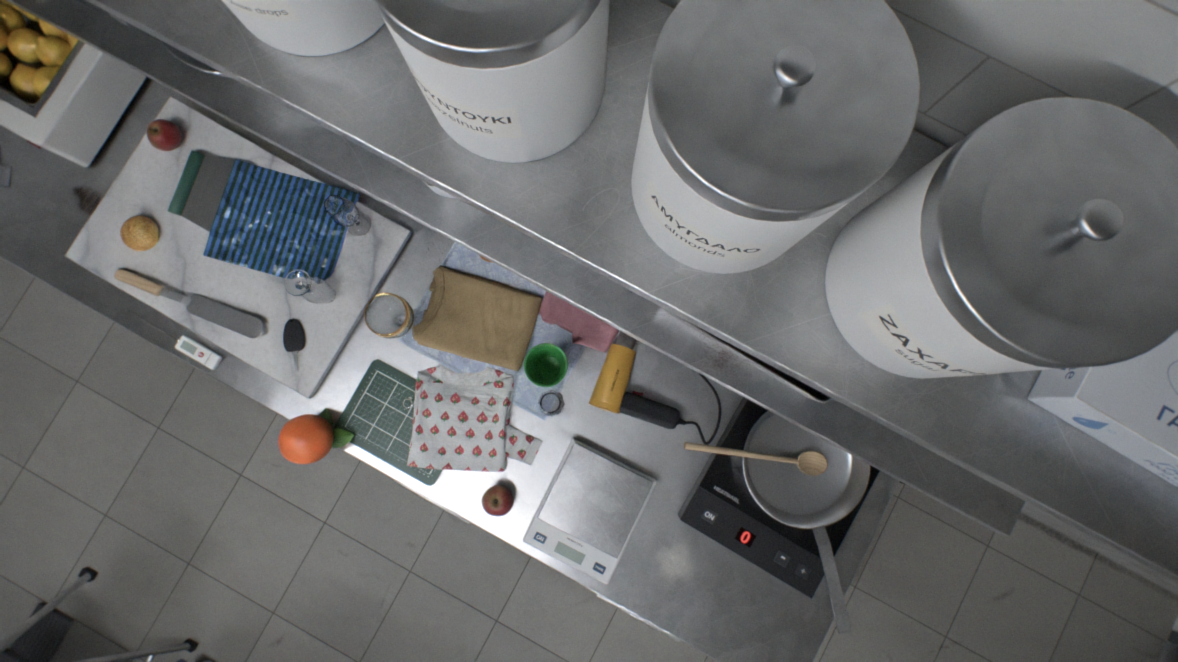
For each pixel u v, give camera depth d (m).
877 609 2.188
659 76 0.419
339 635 2.182
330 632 2.183
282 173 1.399
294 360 1.345
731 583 1.330
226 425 2.259
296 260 1.379
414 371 1.378
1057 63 0.479
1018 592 2.194
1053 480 0.587
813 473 1.277
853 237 0.555
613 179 0.618
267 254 1.380
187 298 1.369
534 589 2.197
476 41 0.422
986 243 0.405
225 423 2.259
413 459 1.339
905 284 0.460
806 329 0.602
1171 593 2.192
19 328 2.297
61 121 1.309
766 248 0.509
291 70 0.630
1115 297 0.401
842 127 0.414
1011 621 2.183
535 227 0.613
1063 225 0.406
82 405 2.267
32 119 1.299
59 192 1.422
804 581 1.271
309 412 1.369
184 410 2.265
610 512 1.309
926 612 2.187
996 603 2.190
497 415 1.354
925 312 0.451
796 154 0.412
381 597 2.195
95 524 2.223
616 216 0.614
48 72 1.323
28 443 2.253
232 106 0.961
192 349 1.368
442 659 2.173
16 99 1.301
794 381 0.903
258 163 1.403
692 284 0.607
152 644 2.180
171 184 1.399
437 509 2.227
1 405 2.268
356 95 0.627
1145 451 0.553
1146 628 2.180
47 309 2.304
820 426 0.909
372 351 1.383
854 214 0.614
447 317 1.369
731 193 0.411
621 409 1.322
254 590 2.199
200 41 0.634
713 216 0.454
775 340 0.601
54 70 1.331
